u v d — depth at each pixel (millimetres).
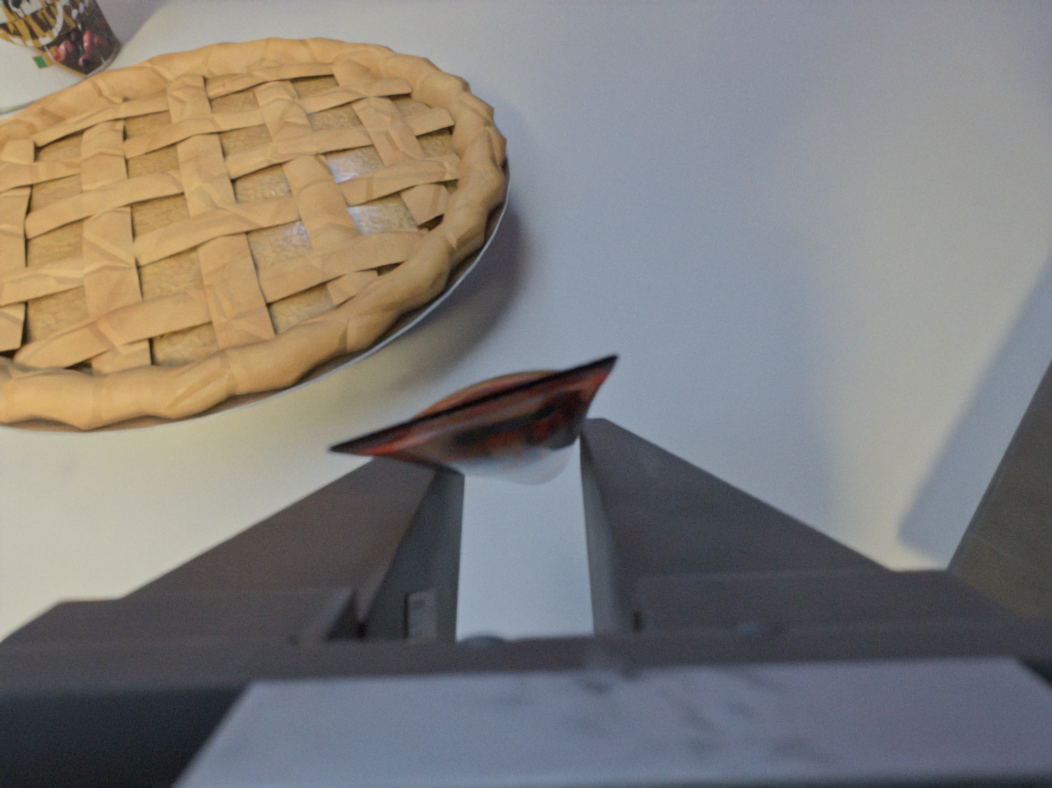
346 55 322
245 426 236
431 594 86
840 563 62
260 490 219
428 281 217
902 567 191
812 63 376
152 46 437
